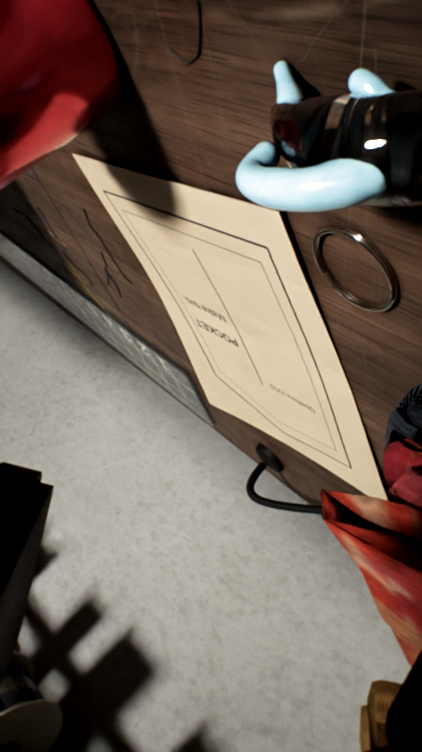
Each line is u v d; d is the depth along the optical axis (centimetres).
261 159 13.6
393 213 16.1
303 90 15.4
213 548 48.6
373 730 16.9
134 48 19.9
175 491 52.9
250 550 47.6
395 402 23.7
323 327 23.5
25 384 66.9
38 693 38.3
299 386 30.0
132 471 55.5
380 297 19.4
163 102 20.9
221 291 28.8
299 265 21.3
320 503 43.5
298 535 47.2
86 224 38.2
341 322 22.4
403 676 39.4
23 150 20.4
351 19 12.8
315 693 40.3
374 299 19.7
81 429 60.5
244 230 22.5
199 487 52.5
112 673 44.9
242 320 29.5
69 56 19.7
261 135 18.0
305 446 35.5
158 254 31.7
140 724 42.2
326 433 31.5
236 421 45.0
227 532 49.1
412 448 15.5
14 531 7.0
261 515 49.2
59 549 52.7
